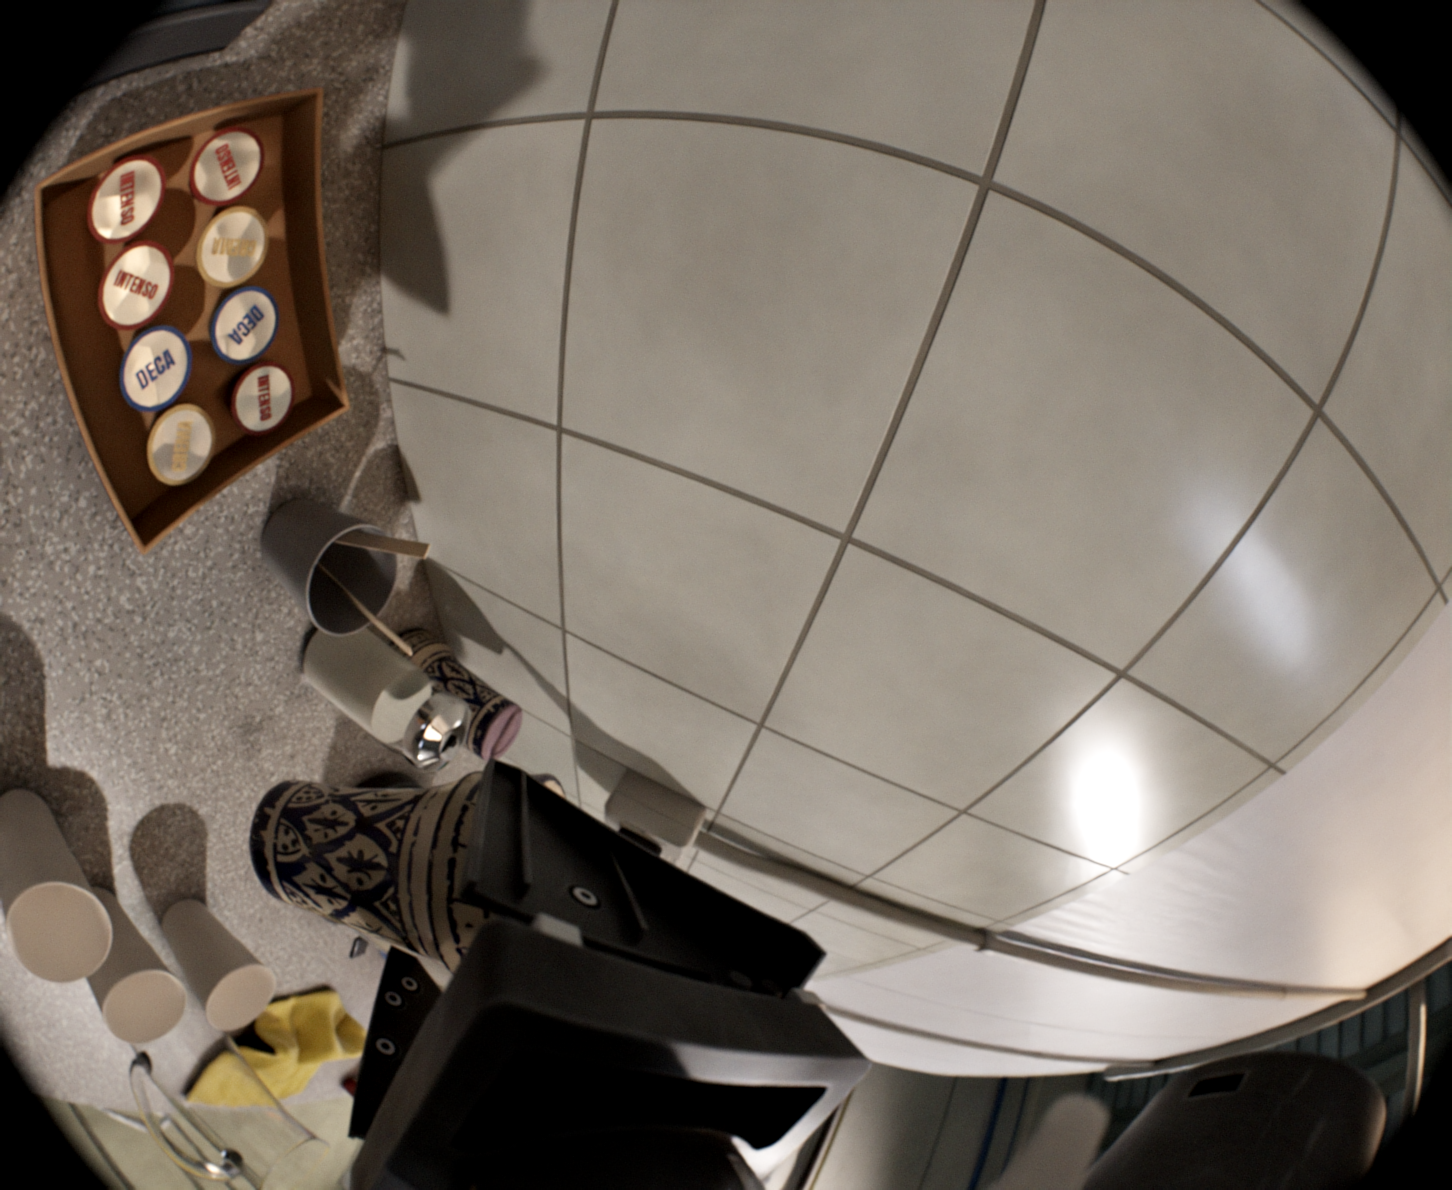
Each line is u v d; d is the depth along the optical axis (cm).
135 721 13.8
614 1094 5.4
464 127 13.2
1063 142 8.1
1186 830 22.3
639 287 16.8
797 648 25.9
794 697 28.3
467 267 18.3
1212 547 13.6
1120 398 12.6
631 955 8.2
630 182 14.0
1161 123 5.8
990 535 18.0
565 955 5.8
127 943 8.7
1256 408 9.9
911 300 13.8
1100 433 13.7
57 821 7.4
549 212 15.6
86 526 9.1
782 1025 6.7
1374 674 10.7
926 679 23.7
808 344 16.2
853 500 19.5
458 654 43.4
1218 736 17.8
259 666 22.9
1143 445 13.1
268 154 8.8
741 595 25.1
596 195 14.6
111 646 11.8
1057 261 10.9
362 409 24.1
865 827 34.6
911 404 16.2
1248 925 25.9
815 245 13.8
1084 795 24.2
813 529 21.1
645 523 24.5
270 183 10.1
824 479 19.4
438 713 26.0
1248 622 14.2
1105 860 27.0
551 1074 5.6
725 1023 6.1
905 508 18.8
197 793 18.8
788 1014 7.2
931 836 32.3
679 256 15.5
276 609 23.2
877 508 19.3
